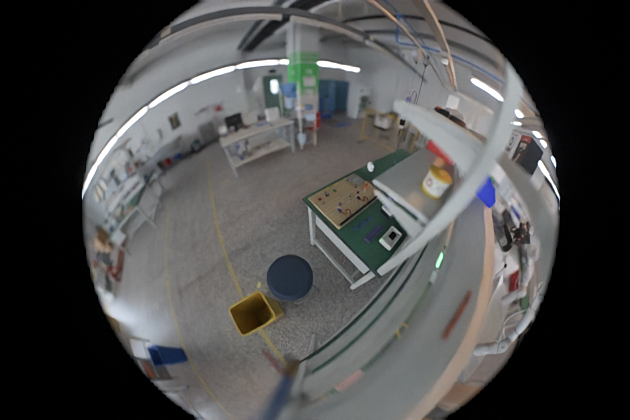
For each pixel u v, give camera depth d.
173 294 0.951
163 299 0.839
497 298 0.372
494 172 2.393
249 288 1.236
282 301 1.187
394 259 0.516
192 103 2.537
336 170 2.590
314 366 0.309
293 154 2.986
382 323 0.298
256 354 0.788
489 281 0.190
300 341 0.937
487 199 0.409
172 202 2.009
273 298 1.199
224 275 1.287
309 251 1.559
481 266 0.232
